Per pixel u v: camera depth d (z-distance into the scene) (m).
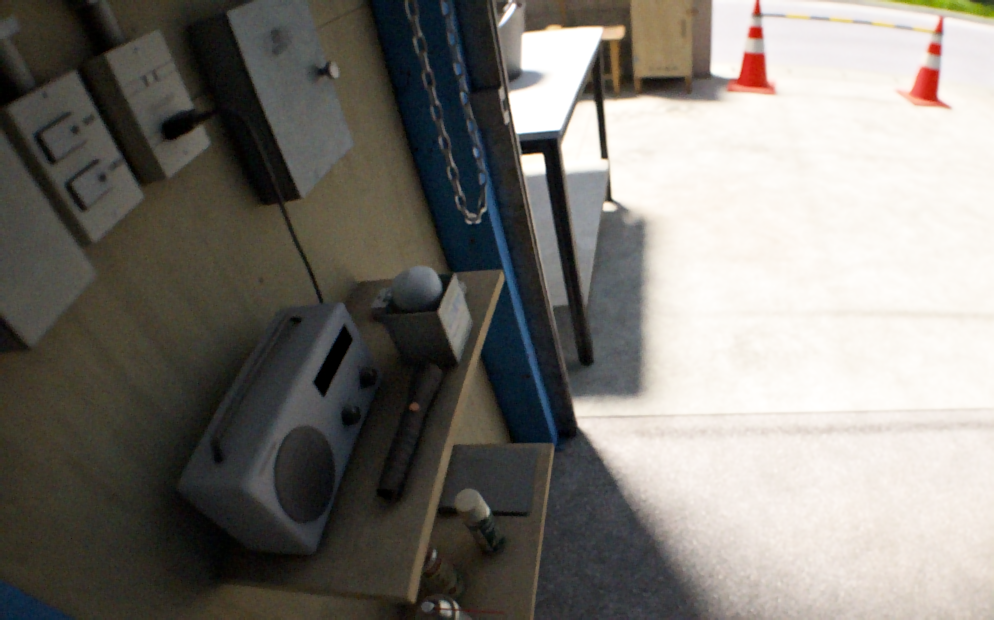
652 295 2.080
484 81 0.836
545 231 1.980
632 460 1.588
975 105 3.825
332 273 0.665
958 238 2.385
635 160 2.891
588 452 1.608
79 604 0.275
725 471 1.558
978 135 3.343
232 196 0.458
